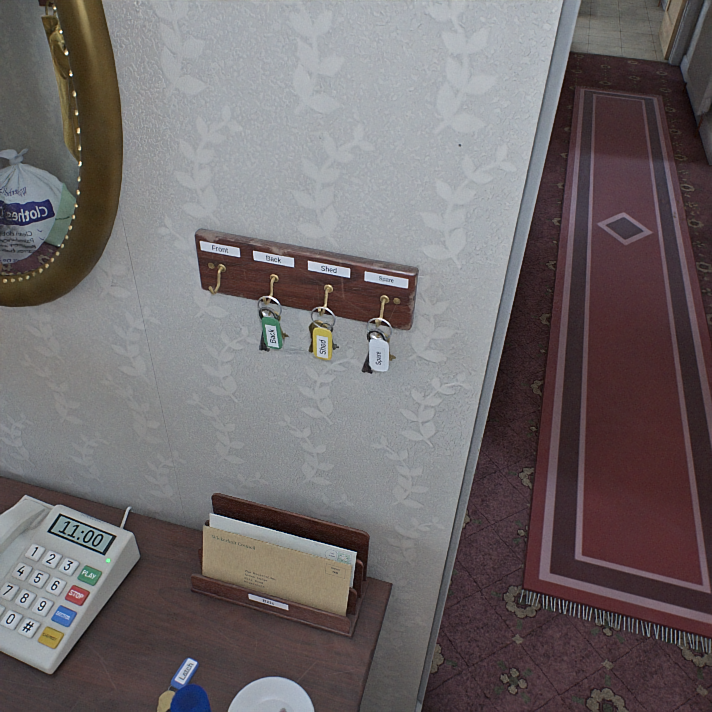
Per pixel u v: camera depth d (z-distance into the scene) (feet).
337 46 1.899
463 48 1.811
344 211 2.219
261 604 3.171
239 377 2.851
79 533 3.253
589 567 6.393
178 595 3.264
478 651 5.743
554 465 7.366
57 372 3.180
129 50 2.081
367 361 2.435
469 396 2.560
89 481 3.701
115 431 3.343
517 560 6.448
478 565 6.391
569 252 10.898
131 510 3.698
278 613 3.181
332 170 2.140
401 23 1.815
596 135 14.830
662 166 13.660
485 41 1.785
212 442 3.179
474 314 2.325
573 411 8.035
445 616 5.979
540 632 5.894
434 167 2.039
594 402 8.169
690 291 10.133
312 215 2.262
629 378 8.536
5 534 3.189
